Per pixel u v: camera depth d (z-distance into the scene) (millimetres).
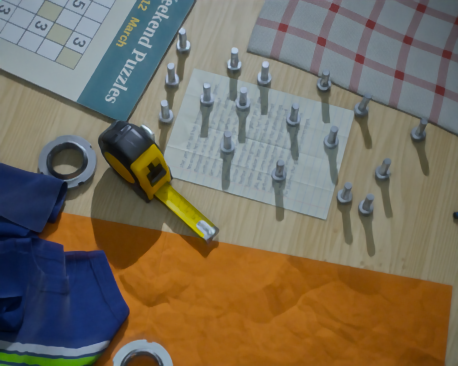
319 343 875
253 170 940
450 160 948
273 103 969
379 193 934
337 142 946
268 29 1001
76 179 926
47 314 854
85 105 961
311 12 1010
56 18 999
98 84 970
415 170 943
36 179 921
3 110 963
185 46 983
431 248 913
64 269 882
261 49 992
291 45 994
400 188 936
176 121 960
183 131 955
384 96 973
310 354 871
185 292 892
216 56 990
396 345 875
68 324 865
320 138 954
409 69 985
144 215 922
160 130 956
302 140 953
